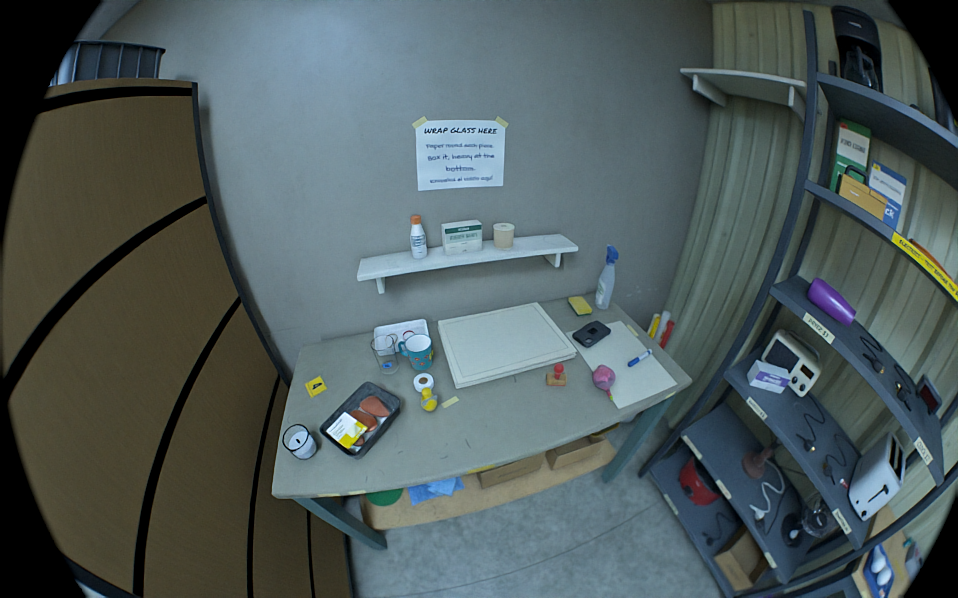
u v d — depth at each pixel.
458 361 0.881
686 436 0.991
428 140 0.745
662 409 0.915
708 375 1.262
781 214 0.735
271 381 0.811
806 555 0.379
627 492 1.255
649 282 1.405
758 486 0.704
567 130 0.844
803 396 0.633
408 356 0.860
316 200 0.725
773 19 0.333
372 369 0.878
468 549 1.047
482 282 1.084
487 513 1.209
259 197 0.642
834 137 0.379
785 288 0.580
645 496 1.217
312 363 0.880
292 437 0.592
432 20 0.529
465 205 0.898
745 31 0.498
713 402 1.247
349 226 0.808
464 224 0.858
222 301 0.584
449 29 0.560
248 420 0.607
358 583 0.826
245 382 0.643
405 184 0.799
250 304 0.802
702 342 1.314
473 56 0.630
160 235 0.318
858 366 0.301
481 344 0.948
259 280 0.775
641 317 1.550
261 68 0.430
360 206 0.787
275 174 0.630
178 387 0.348
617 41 0.673
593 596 0.814
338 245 0.827
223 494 0.380
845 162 0.334
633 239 1.203
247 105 0.474
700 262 1.239
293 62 0.466
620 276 1.305
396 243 0.894
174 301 0.374
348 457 0.615
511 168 0.872
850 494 0.244
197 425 0.380
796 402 0.621
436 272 1.000
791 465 0.708
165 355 0.324
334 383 0.816
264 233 0.707
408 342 0.881
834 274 0.545
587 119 0.837
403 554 0.995
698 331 1.336
